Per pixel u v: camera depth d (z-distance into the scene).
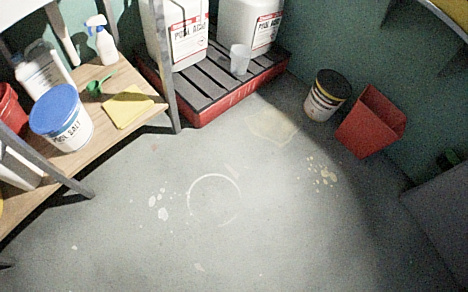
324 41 0.946
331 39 0.909
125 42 0.944
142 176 0.801
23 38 0.491
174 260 0.654
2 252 0.471
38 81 0.526
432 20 0.479
